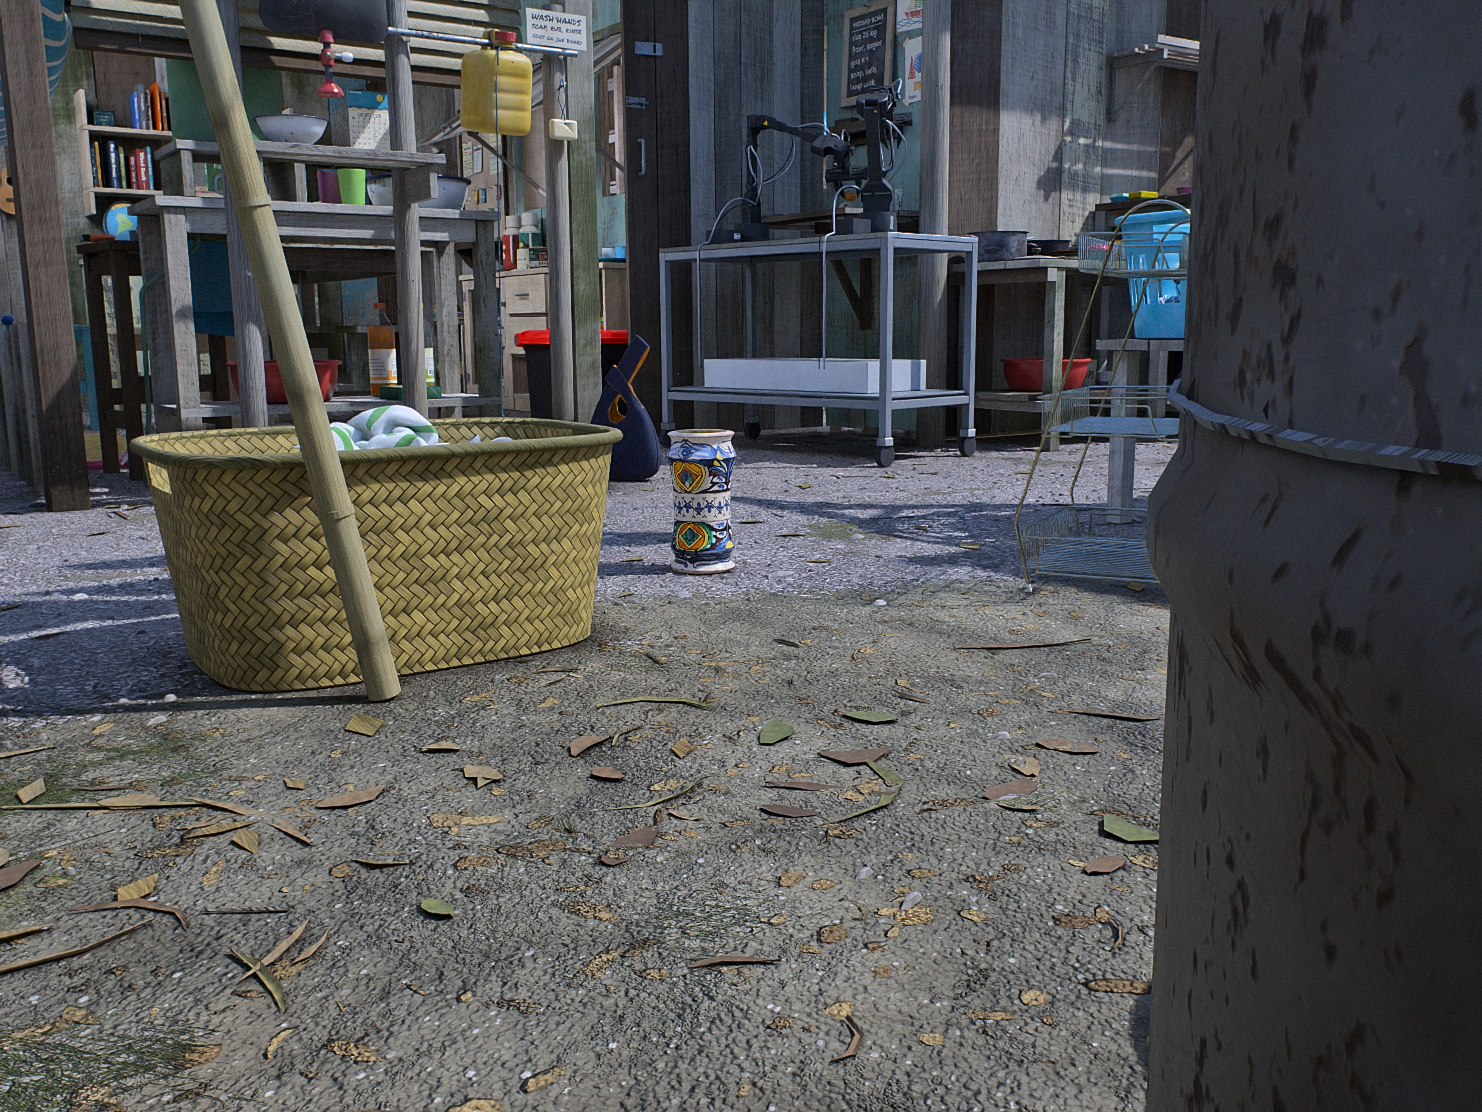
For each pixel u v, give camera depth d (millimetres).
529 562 1702
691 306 4940
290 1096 746
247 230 1374
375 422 1804
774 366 4397
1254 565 225
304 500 1515
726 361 4558
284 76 7527
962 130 4696
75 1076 769
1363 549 198
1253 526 232
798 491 3415
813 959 901
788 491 3438
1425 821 189
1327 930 214
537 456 1668
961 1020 821
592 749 1353
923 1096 741
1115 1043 794
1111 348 2763
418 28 3558
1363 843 204
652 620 1946
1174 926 297
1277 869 231
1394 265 191
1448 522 182
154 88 7020
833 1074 763
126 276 3742
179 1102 742
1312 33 214
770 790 1229
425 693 1566
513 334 6843
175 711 1502
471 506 1631
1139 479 3632
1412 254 187
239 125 1348
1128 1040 797
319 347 6263
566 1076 763
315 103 7645
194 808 1197
